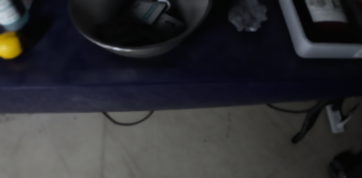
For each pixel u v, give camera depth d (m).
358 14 0.598
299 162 1.158
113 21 0.507
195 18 0.505
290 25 0.540
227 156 1.166
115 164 1.131
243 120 1.249
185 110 1.263
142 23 0.500
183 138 1.199
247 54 0.526
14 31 0.479
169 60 0.512
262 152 1.178
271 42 0.543
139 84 0.496
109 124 1.216
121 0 0.559
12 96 0.512
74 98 0.530
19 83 0.478
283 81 0.512
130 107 0.585
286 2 0.545
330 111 1.247
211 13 0.573
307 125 1.080
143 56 0.455
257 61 0.519
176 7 0.555
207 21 0.562
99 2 0.528
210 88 0.520
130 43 0.524
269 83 0.516
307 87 0.534
